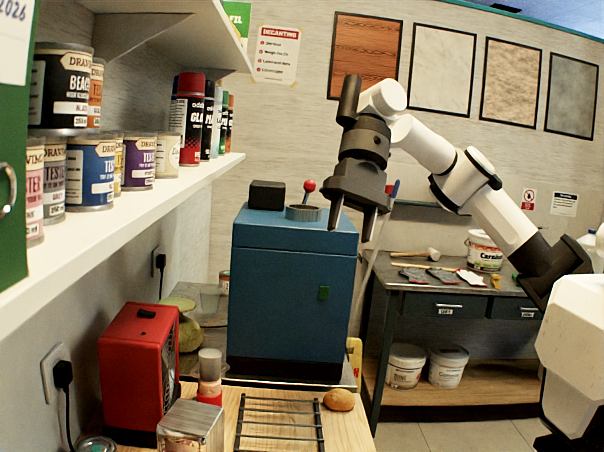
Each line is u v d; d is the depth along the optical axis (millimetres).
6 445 554
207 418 771
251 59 2562
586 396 661
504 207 927
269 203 1305
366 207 804
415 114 2680
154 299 1470
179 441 726
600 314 665
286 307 1161
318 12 2525
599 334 648
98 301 958
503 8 7599
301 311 1165
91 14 765
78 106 365
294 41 2552
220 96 1309
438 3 2544
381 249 2811
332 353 1195
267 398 1056
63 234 353
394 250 2817
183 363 1211
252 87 2597
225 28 922
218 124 1326
